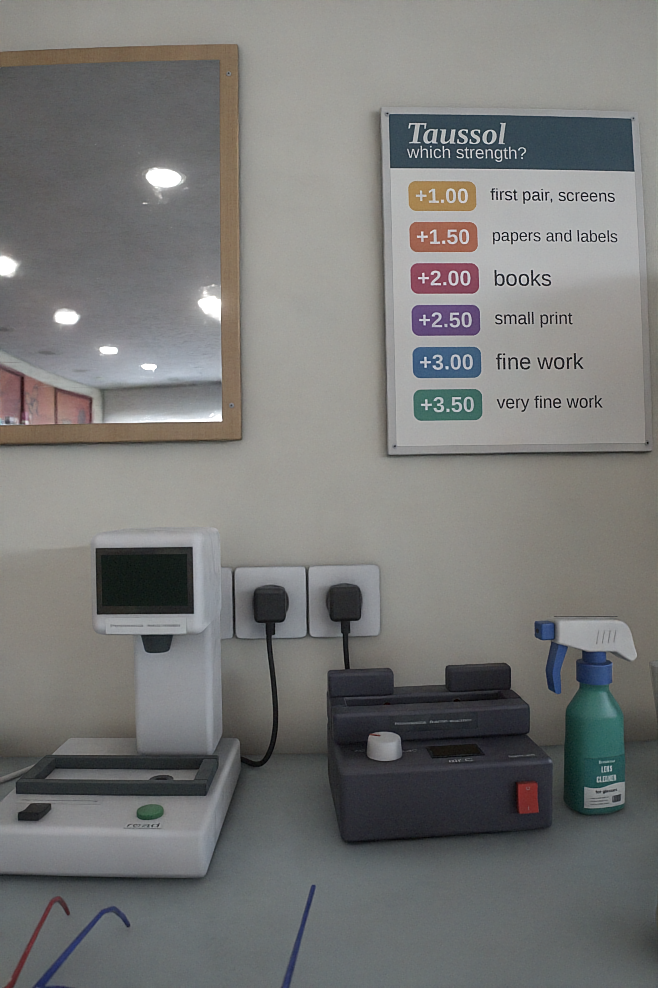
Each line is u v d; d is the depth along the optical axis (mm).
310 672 815
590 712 630
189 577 588
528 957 433
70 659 809
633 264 818
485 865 550
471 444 811
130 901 505
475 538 821
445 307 812
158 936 463
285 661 815
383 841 595
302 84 822
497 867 546
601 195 818
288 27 822
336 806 621
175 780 598
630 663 824
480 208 814
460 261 813
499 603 821
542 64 828
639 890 503
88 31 816
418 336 811
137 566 588
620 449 816
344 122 822
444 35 826
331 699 684
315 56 822
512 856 562
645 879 518
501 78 827
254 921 480
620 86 830
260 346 817
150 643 614
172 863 528
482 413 812
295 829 620
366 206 822
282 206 820
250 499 815
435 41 826
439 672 818
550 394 814
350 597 784
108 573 589
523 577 822
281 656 815
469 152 815
